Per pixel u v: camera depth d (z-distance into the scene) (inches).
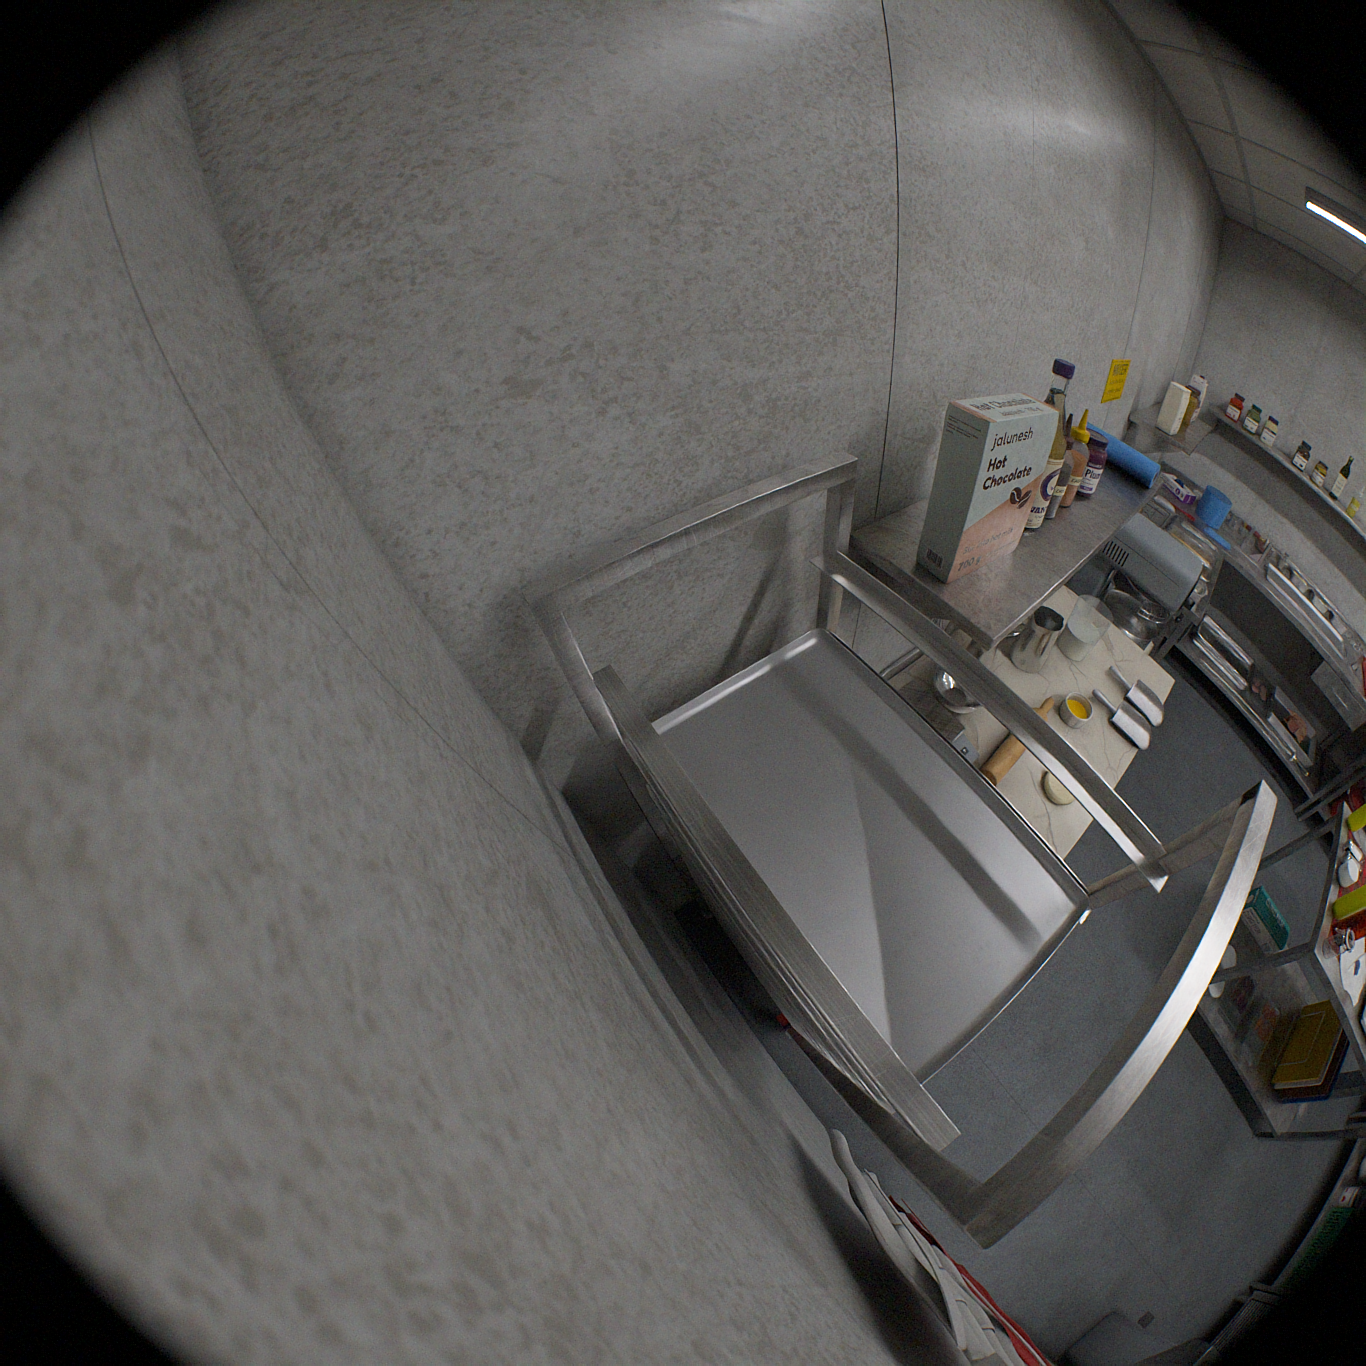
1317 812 46.18
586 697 19.65
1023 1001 51.16
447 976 5.26
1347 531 29.28
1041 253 16.78
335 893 4.07
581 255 10.29
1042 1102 40.48
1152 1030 5.22
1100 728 38.42
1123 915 53.94
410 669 11.54
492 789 13.69
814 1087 50.27
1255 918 36.22
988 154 10.46
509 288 10.08
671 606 23.57
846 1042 10.38
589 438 15.29
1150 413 43.02
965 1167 37.61
